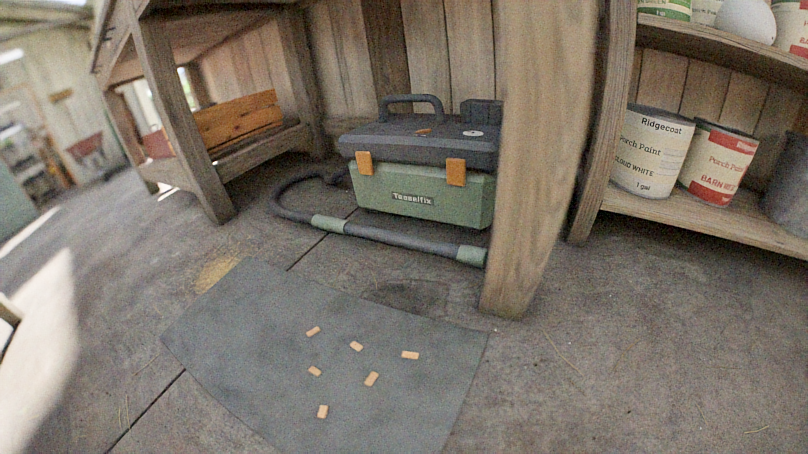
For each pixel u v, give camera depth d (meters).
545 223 0.261
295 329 0.414
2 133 1.626
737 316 0.256
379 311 0.435
